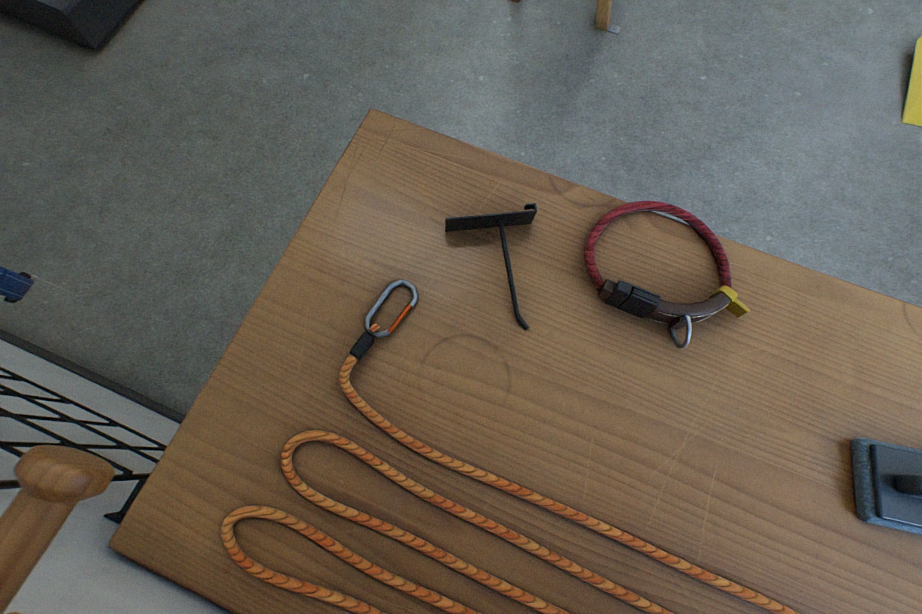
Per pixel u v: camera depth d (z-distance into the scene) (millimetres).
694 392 424
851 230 1367
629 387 426
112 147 1457
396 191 489
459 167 499
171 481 401
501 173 496
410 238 472
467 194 488
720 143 1462
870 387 426
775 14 1624
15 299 496
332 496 397
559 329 443
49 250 1347
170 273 1325
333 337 440
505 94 1522
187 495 397
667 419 417
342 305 450
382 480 401
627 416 418
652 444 410
